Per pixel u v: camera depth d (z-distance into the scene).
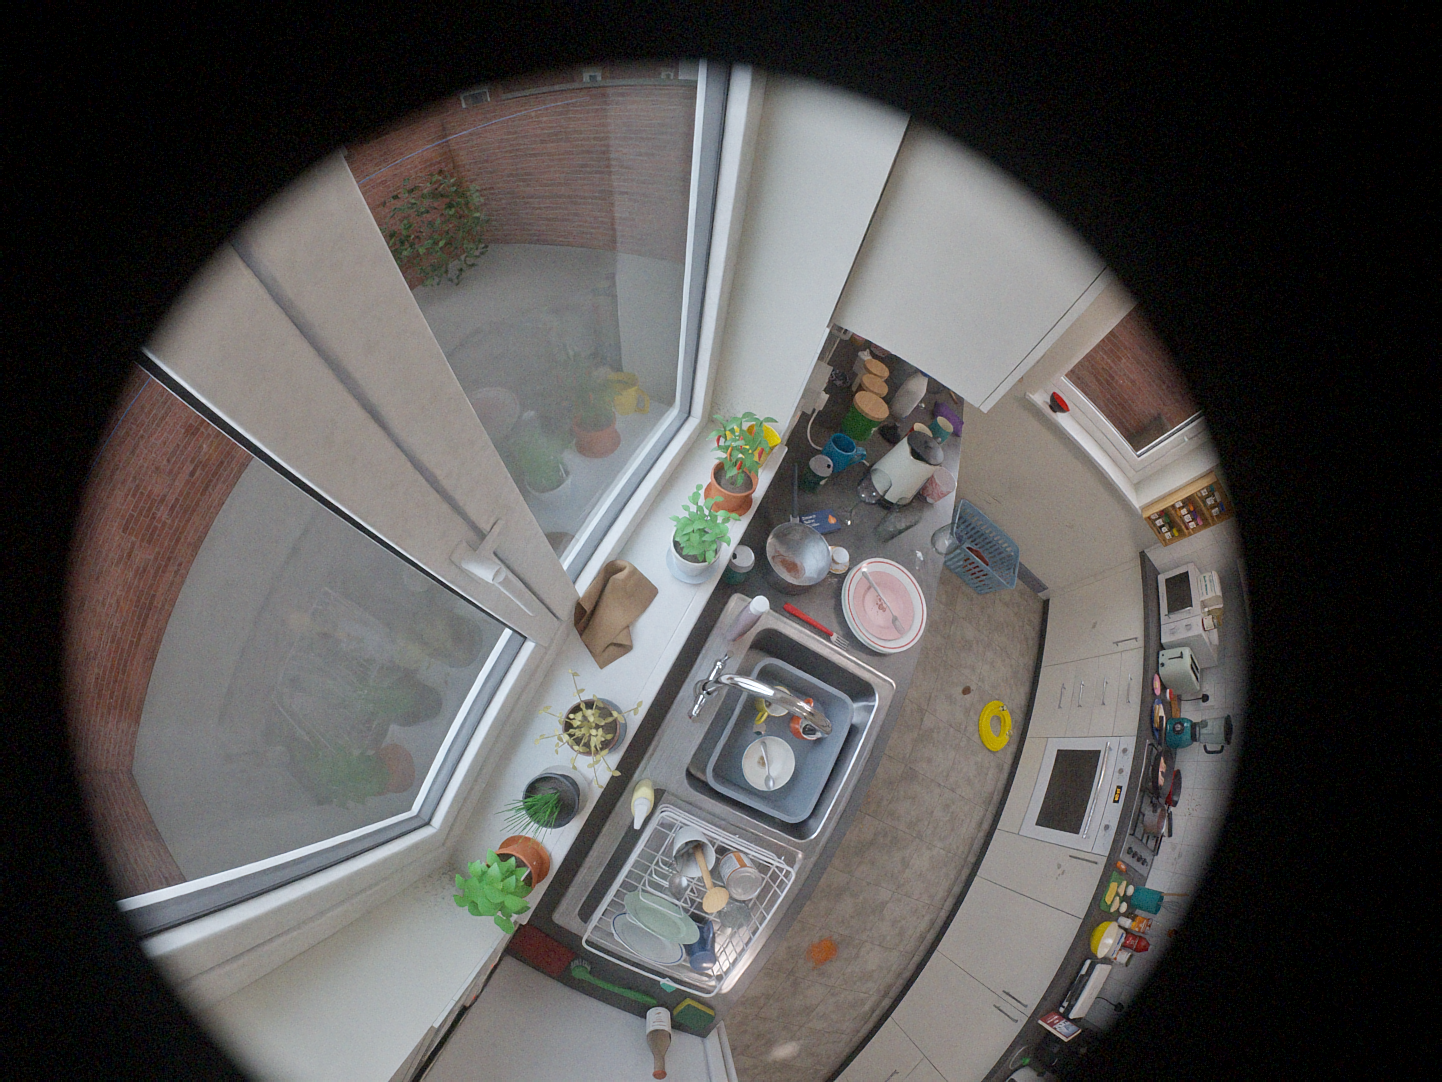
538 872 0.619
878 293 0.377
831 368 0.789
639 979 0.729
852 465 0.990
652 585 0.748
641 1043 0.608
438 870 0.601
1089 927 0.677
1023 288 0.225
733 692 1.034
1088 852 0.906
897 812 1.655
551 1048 0.500
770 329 0.526
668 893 0.781
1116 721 1.020
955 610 1.862
